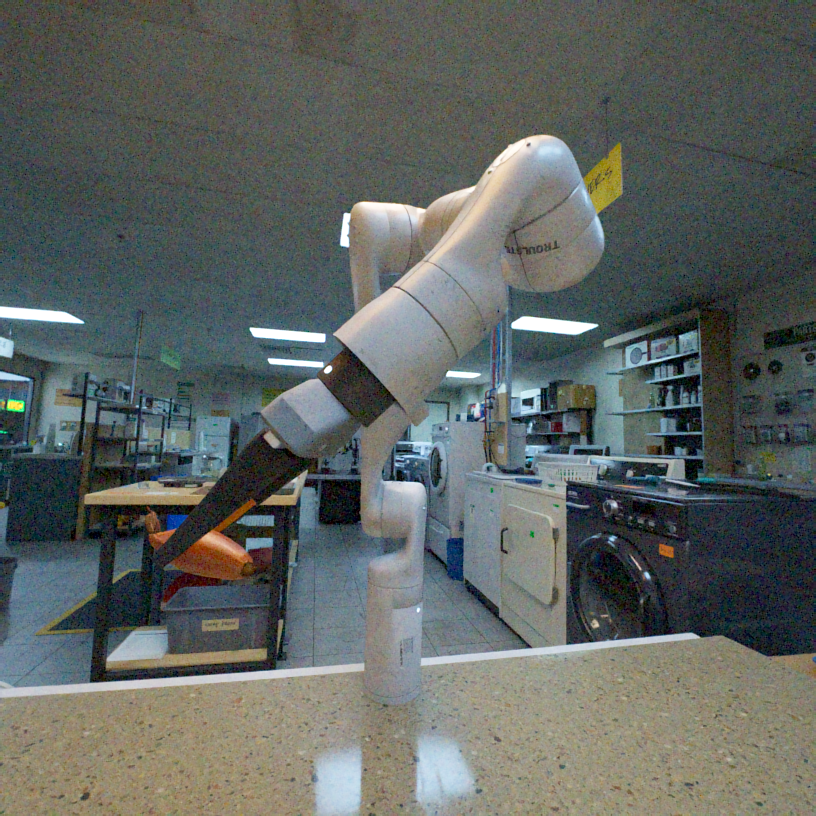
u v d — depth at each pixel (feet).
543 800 1.495
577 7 5.203
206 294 16.232
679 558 4.557
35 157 8.335
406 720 1.926
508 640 7.985
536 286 1.023
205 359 29.569
